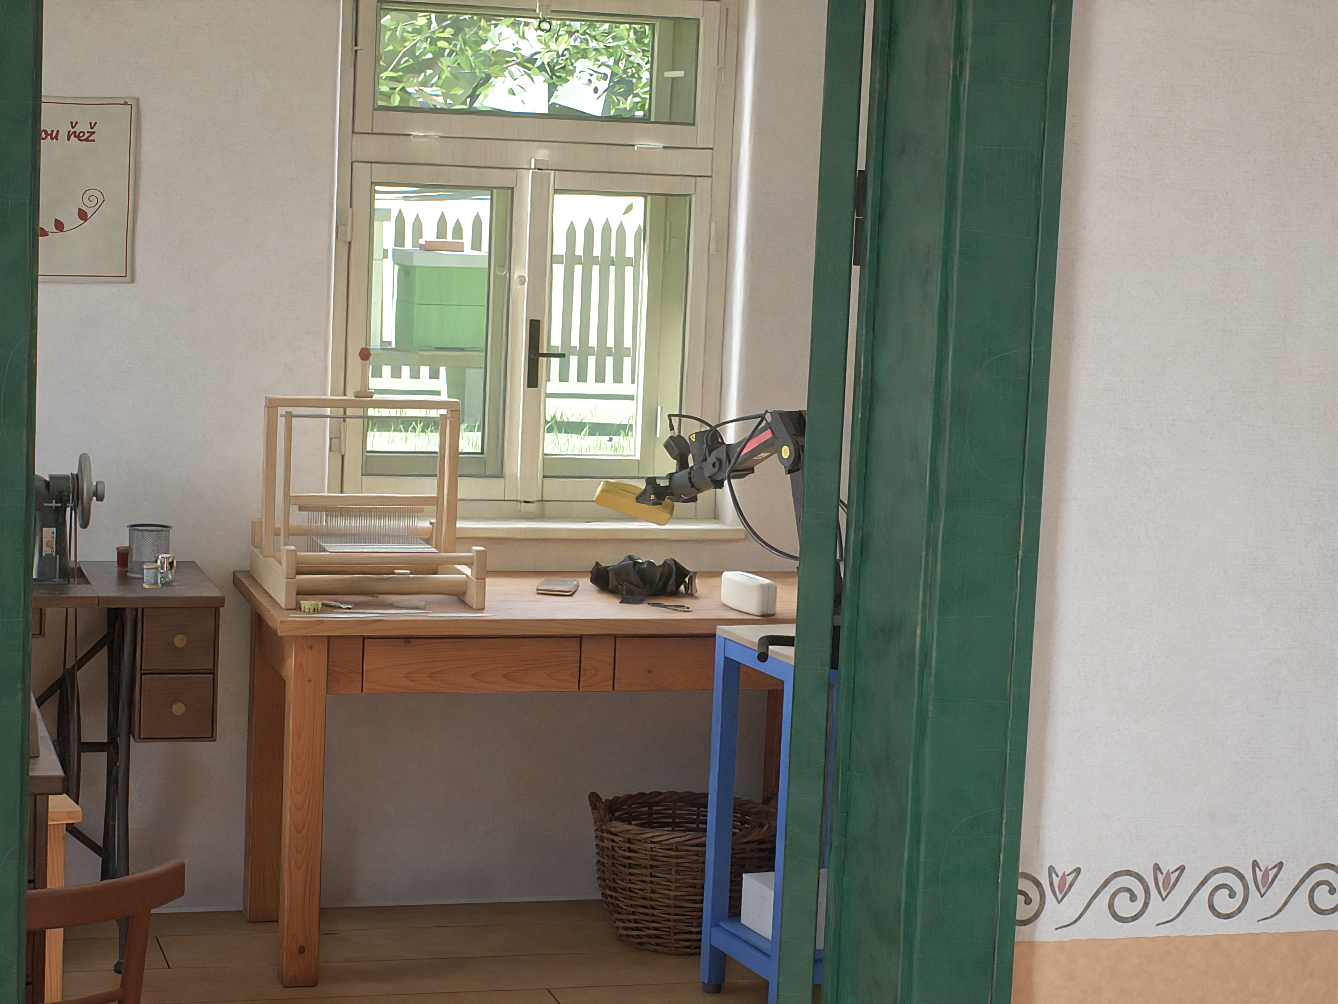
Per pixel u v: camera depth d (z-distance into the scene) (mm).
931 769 2895
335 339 6287
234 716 6225
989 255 2840
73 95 5959
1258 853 3038
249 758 6169
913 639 2904
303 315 6152
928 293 2873
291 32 6067
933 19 2866
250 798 6154
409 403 6012
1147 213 2906
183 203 6051
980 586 2884
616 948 6120
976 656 2892
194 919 6195
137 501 6106
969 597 2882
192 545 6151
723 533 6444
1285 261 2956
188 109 6028
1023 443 2876
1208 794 3012
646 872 6043
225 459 6146
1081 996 3001
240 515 6171
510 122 6320
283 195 6107
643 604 5973
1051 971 2987
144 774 6187
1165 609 2970
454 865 6407
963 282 2836
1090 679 2957
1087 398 2914
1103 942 2999
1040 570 2925
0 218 2571
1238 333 2952
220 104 6045
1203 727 3000
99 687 6135
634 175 6414
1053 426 2908
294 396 5967
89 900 3631
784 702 5482
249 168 6079
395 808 6352
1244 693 3008
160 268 6055
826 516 3112
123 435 6079
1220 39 2903
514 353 6390
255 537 6090
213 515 6155
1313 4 2927
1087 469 2925
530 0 6297
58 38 5936
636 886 6055
